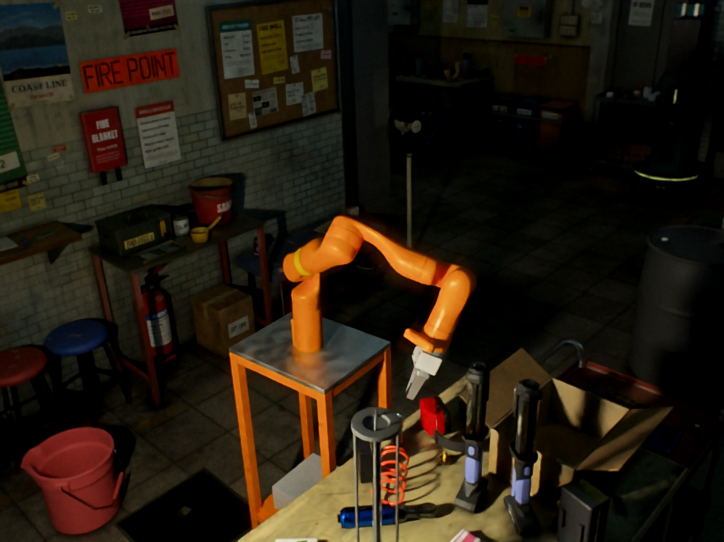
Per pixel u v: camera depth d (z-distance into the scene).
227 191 3.637
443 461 1.693
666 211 5.715
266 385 3.667
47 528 2.808
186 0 3.504
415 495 1.607
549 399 1.808
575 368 2.318
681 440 1.970
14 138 3.079
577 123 7.121
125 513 2.866
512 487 1.618
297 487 2.505
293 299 2.175
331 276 4.848
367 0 4.491
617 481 1.622
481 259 5.004
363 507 1.518
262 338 2.325
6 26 2.936
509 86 7.533
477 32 7.594
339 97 4.455
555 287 4.557
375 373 3.728
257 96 3.963
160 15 3.423
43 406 3.410
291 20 3.997
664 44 6.338
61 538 2.756
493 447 1.624
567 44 6.923
